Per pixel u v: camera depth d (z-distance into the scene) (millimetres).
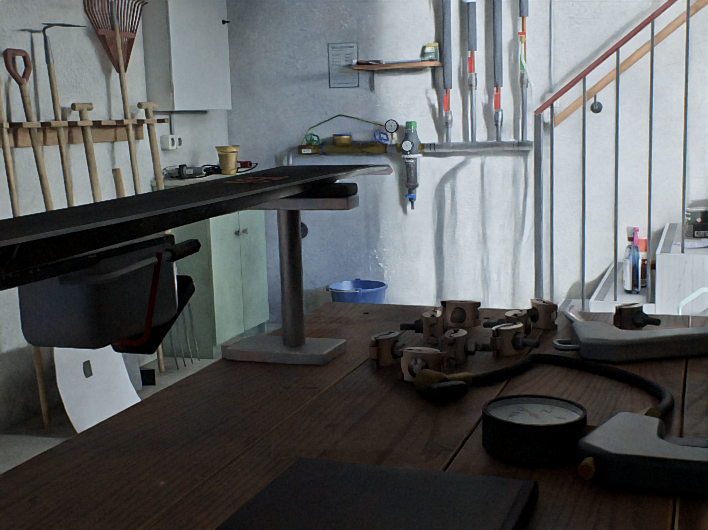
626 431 613
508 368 830
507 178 4701
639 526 532
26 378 3668
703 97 4354
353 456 654
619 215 4553
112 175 4167
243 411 763
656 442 593
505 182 4707
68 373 3492
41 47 3710
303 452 665
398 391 804
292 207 894
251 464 646
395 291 4981
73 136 3869
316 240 5084
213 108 4708
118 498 595
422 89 4774
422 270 4915
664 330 895
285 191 796
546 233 4679
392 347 884
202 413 761
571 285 4677
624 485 574
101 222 564
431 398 758
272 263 5189
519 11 4461
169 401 796
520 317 958
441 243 4860
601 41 4462
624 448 584
